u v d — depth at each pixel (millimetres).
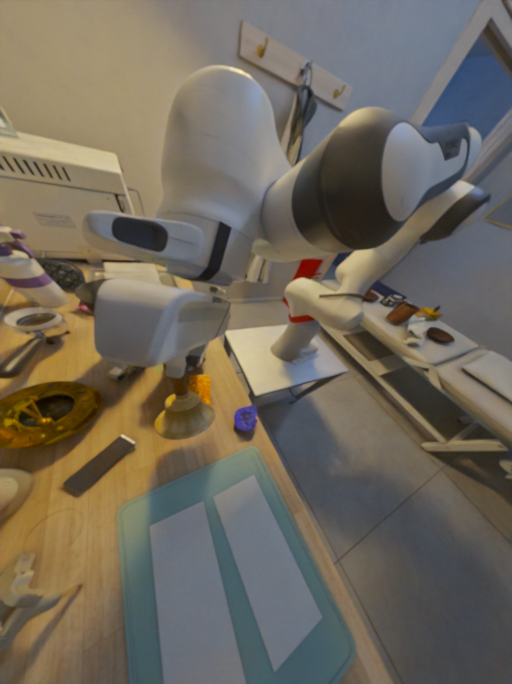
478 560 928
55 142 601
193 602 223
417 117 1120
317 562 269
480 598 835
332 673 210
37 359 390
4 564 216
